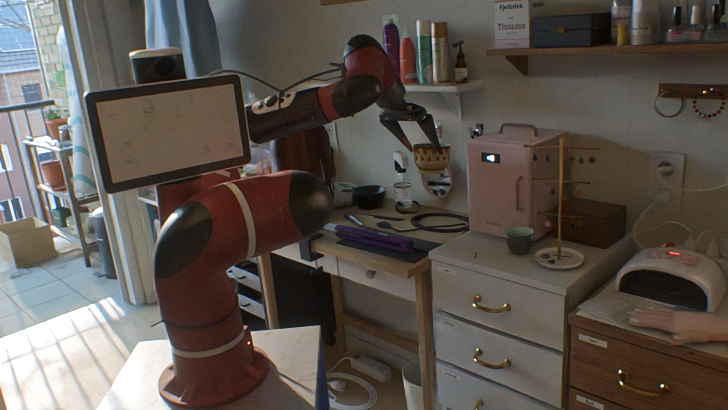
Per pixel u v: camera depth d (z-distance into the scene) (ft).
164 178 3.133
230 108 3.278
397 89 4.500
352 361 8.069
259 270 7.443
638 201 5.063
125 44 9.579
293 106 4.096
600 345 4.006
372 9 6.596
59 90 13.561
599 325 3.958
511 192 4.950
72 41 9.344
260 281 7.494
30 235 12.905
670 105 4.669
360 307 8.217
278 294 7.724
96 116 2.871
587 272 4.452
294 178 3.288
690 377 3.617
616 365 3.961
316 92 4.059
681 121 4.643
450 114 6.230
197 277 3.104
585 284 4.493
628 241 5.007
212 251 3.011
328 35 7.204
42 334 9.707
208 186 4.382
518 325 4.627
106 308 10.493
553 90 5.341
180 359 3.404
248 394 3.429
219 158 3.297
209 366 3.383
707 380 3.546
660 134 4.784
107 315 10.217
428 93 6.361
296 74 7.832
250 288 8.304
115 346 9.176
